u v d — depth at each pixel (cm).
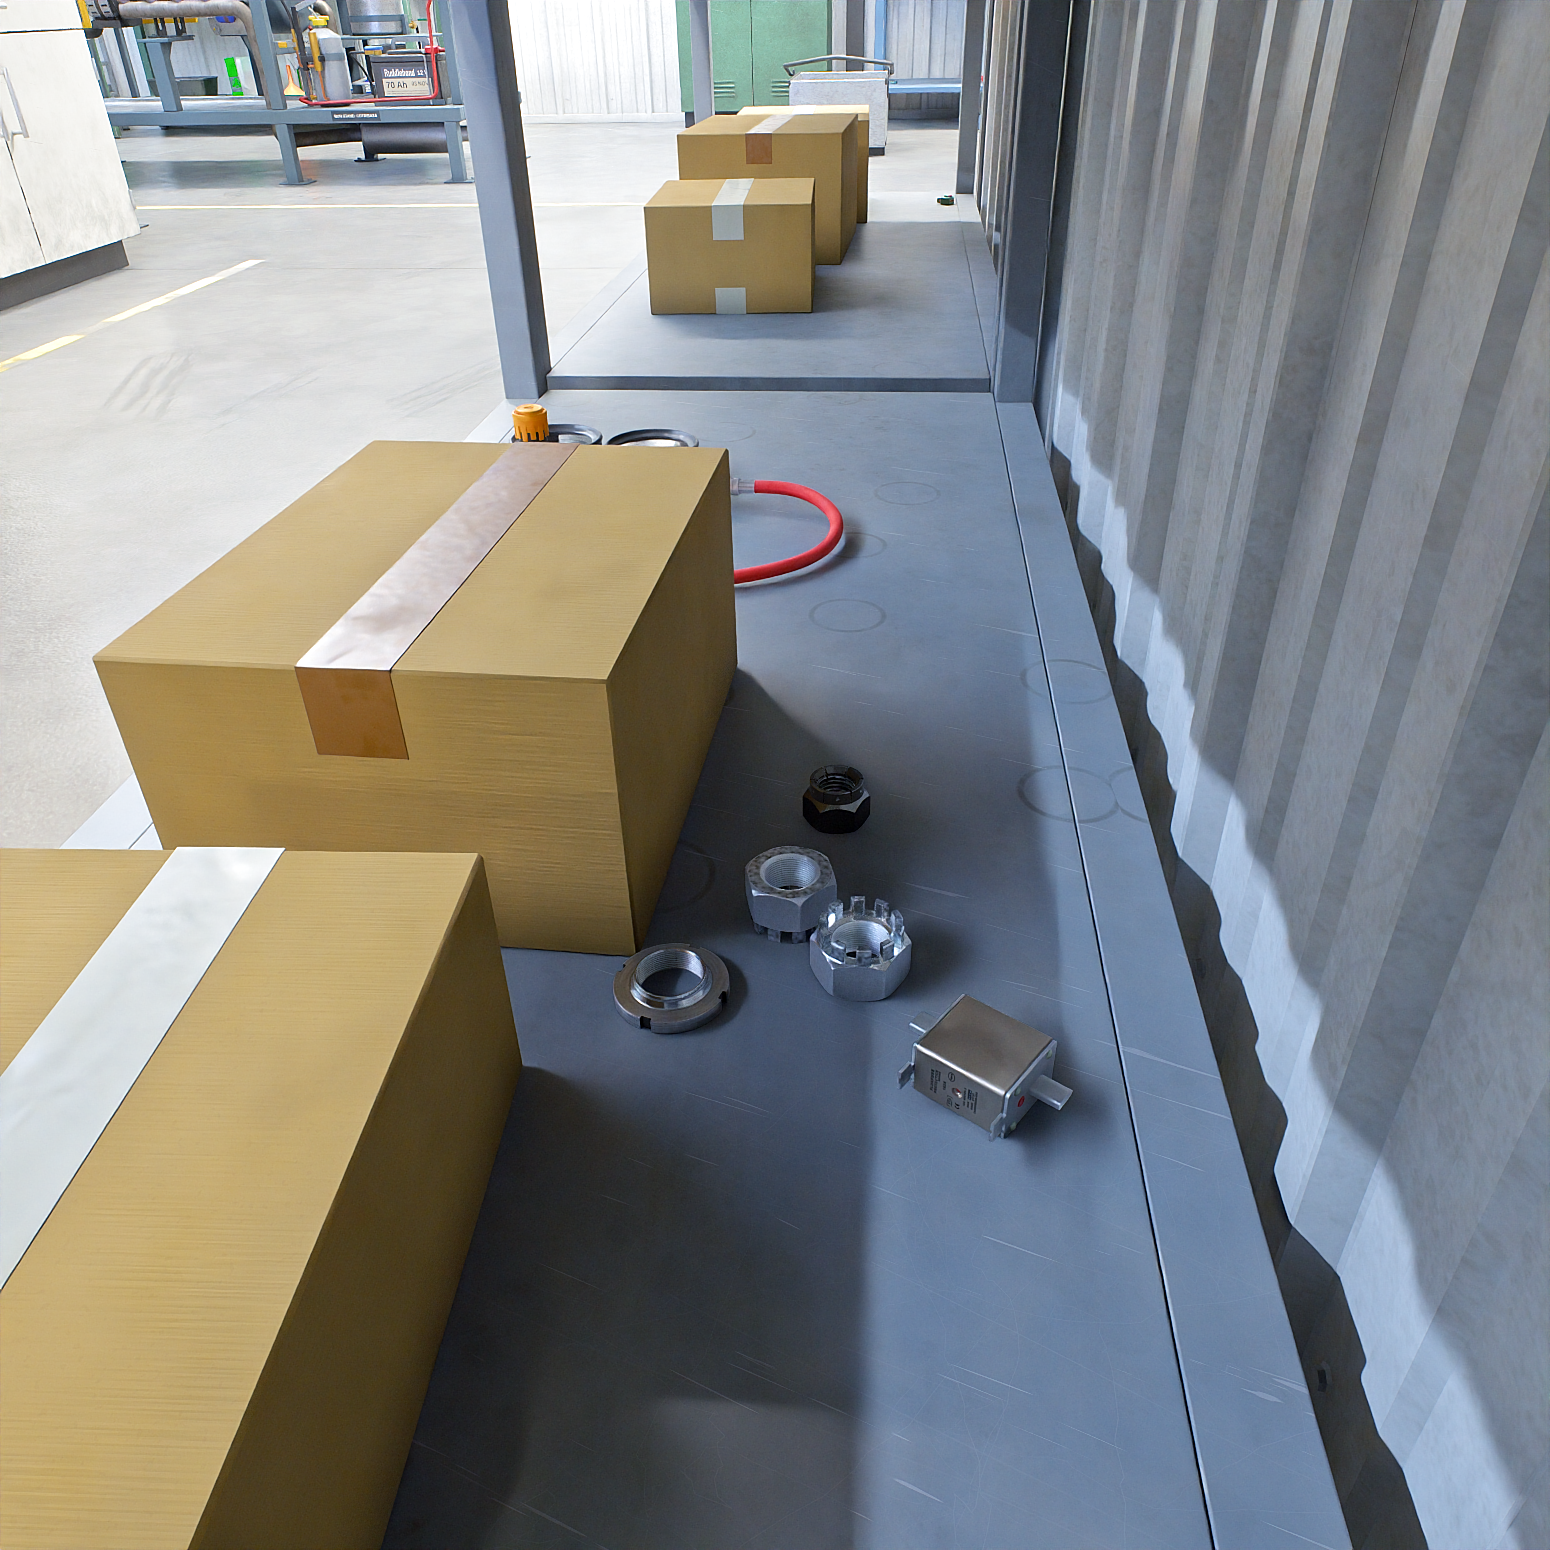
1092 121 121.2
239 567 67.5
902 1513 41.0
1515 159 38.6
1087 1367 45.2
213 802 62.7
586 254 350.9
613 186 473.0
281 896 49.1
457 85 482.0
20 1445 30.6
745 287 191.2
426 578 65.6
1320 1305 53.0
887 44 671.9
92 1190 37.1
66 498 185.9
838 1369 45.4
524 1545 40.4
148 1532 28.8
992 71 277.4
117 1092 40.4
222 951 46.3
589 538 70.1
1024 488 124.2
